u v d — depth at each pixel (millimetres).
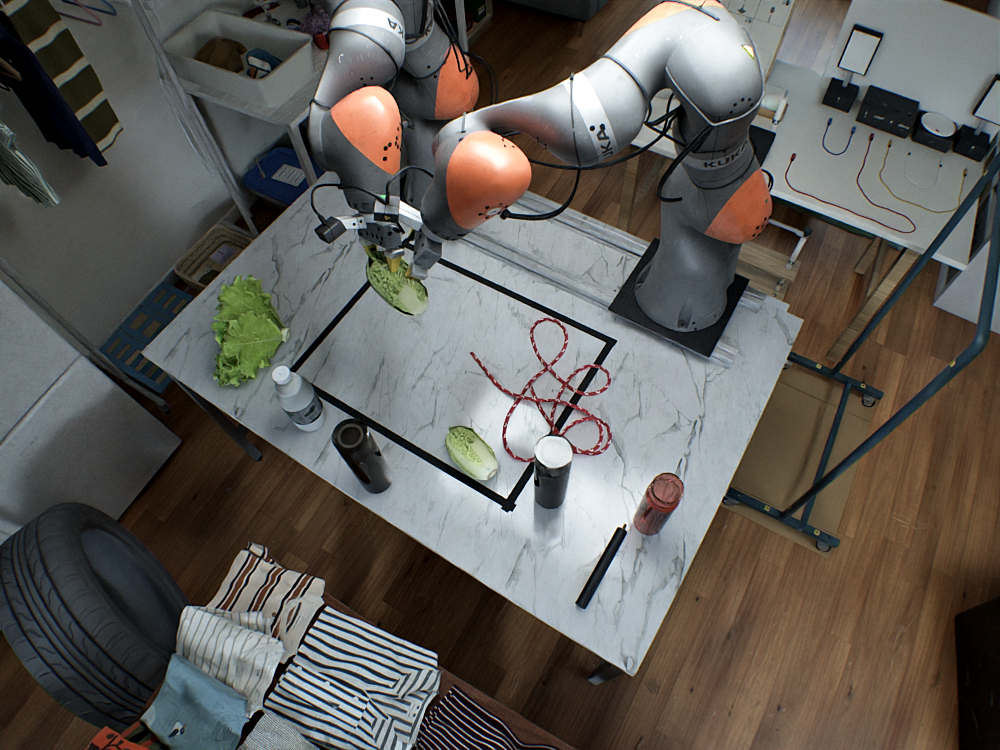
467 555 1350
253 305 1544
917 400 1279
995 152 2559
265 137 2886
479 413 1520
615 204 2897
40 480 1799
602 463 1444
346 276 1748
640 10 3722
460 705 1202
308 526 2188
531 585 1313
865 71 1960
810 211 2837
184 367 1619
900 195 1859
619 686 1894
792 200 1877
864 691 1842
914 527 2092
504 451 1468
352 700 1194
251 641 1239
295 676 1223
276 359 1619
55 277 2235
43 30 1572
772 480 2201
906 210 1827
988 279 1150
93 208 2258
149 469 2220
